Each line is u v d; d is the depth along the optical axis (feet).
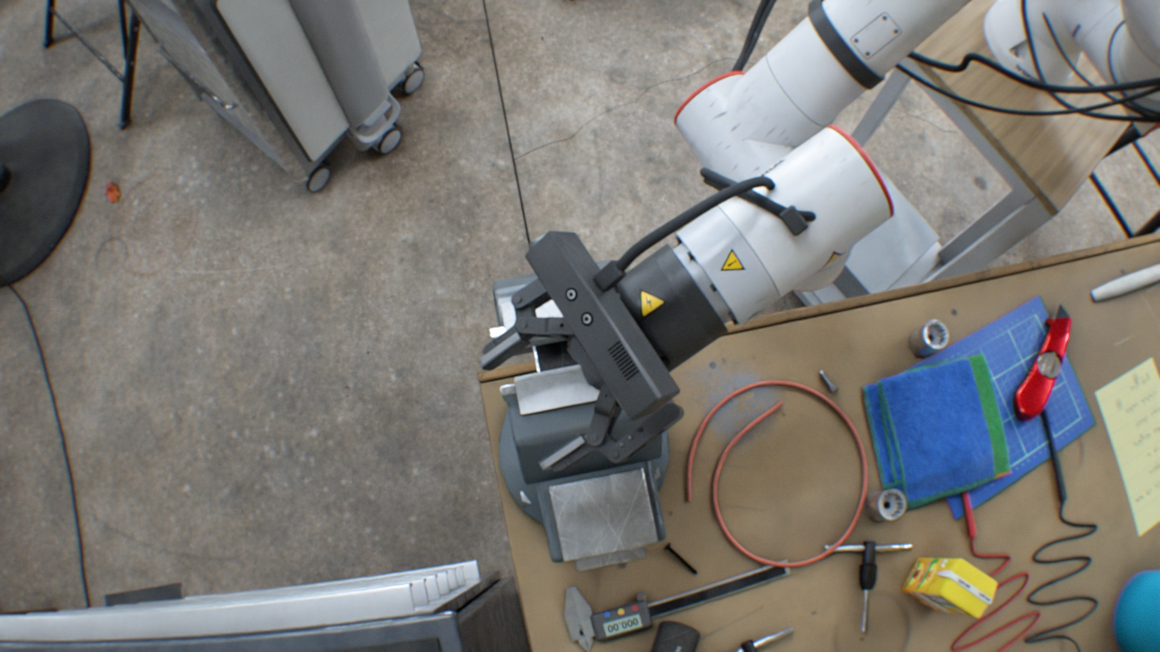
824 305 2.689
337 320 5.709
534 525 2.487
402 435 5.493
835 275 2.060
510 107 6.185
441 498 5.380
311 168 5.673
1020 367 2.623
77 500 5.291
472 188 5.993
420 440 5.485
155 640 2.288
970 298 2.703
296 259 5.834
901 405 2.517
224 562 5.214
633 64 6.307
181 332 5.671
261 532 5.284
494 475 5.428
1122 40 1.982
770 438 2.566
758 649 2.379
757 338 2.656
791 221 1.582
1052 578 2.419
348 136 5.573
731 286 1.650
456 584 3.375
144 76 6.314
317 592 2.642
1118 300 2.712
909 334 2.664
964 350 2.639
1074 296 2.713
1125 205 6.079
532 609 2.414
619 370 1.501
